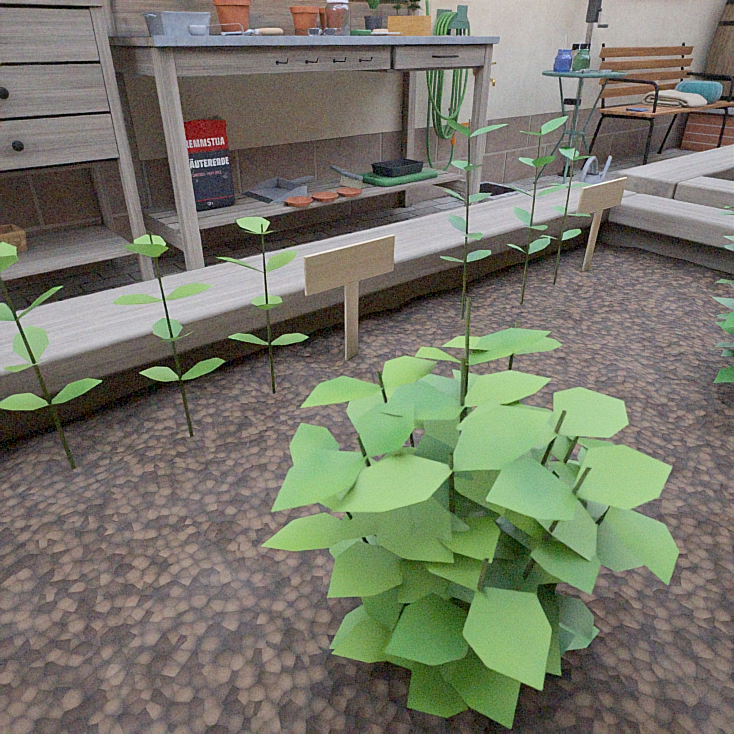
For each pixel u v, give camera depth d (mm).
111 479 346
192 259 2199
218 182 2454
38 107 1820
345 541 252
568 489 158
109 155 2002
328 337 514
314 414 409
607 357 481
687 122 5199
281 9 2578
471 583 167
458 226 502
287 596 276
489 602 163
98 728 223
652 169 883
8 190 2231
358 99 3052
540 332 217
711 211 670
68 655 252
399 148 3355
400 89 3196
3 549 300
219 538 310
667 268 674
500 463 159
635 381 446
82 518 317
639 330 533
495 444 166
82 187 2388
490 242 597
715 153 1005
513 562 197
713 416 406
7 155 1818
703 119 5092
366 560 200
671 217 663
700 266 669
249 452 371
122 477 347
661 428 397
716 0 4868
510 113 3826
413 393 188
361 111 3093
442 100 3416
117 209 2509
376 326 533
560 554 169
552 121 500
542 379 196
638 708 228
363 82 3031
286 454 370
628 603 274
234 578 287
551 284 627
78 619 267
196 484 346
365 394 197
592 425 179
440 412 180
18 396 325
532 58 3753
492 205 693
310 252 542
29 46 1746
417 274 547
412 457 170
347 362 476
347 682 243
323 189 2828
